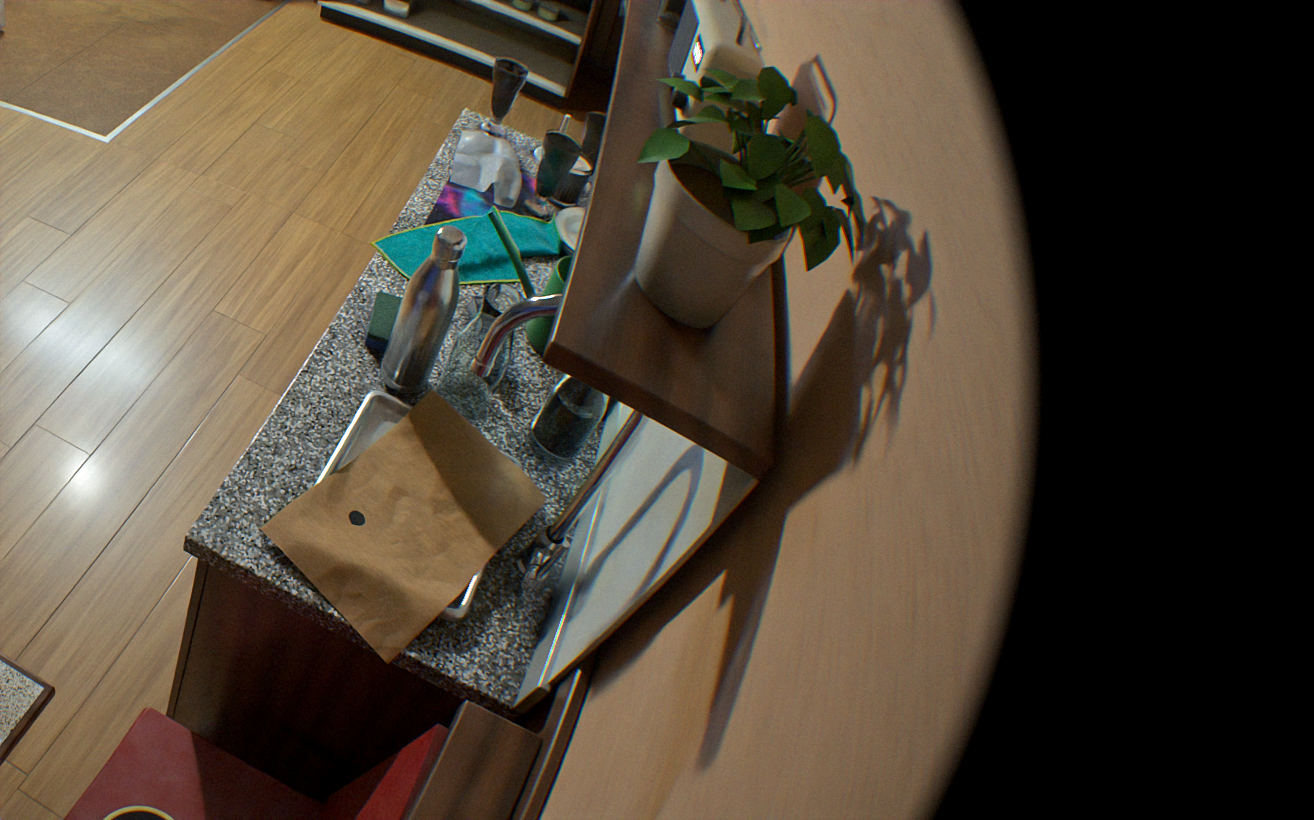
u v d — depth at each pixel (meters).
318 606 1.041
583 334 0.602
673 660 0.595
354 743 1.275
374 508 1.130
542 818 0.693
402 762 0.916
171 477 2.252
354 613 1.027
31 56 3.759
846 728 0.283
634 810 0.503
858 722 0.274
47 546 2.120
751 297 0.637
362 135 3.332
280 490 1.158
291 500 1.147
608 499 1.014
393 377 1.242
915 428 0.327
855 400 0.430
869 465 0.378
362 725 1.213
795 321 0.607
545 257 1.487
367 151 3.254
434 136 3.353
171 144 3.258
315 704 1.255
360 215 2.976
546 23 3.348
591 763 0.656
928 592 0.257
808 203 0.449
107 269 2.780
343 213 2.982
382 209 3.003
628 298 0.630
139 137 3.291
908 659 0.252
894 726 0.238
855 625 0.323
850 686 0.299
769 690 0.396
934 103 0.361
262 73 3.656
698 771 0.437
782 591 0.445
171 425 2.365
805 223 0.454
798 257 0.642
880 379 0.396
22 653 1.930
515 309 0.828
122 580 2.056
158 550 2.110
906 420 0.342
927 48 0.374
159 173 3.129
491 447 1.168
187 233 2.899
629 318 0.614
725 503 0.573
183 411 2.396
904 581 0.286
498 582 1.049
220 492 1.158
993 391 0.243
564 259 1.264
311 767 1.451
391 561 1.063
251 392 2.439
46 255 2.828
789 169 0.499
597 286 0.639
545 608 1.018
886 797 0.215
